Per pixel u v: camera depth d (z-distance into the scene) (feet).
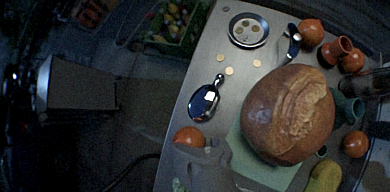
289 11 3.957
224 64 1.156
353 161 0.937
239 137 1.109
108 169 4.412
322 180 0.855
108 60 4.645
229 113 1.131
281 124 0.687
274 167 1.056
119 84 4.494
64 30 5.641
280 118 0.687
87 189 4.576
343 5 3.686
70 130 4.839
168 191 1.153
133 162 3.298
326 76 1.053
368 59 0.991
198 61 1.182
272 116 0.684
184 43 2.676
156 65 4.344
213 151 0.684
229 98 1.137
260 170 1.056
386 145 0.620
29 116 2.152
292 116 0.663
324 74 1.056
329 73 1.051
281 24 1.120
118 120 4.422
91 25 2.424
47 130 3.021
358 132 0.827
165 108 4.225
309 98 0.649
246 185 1.084
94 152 4.539
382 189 0.489
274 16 1.130
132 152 4.296
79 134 4.716
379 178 0.571
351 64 0.858
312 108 0.642
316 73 0.716
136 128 4.314
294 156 0.697
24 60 3.468
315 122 0.651
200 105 1.056
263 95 0.760
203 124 1.149
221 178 0.504
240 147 1.103
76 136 4.743
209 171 0.550
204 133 1.144
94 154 4.537
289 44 0.837
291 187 1.038
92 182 4.526
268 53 1.121
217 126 1.136
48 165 2.933
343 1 3.686
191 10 2.997
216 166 0.603
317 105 0.660
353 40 3.626
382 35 3.368
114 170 4.370
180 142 0.909
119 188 4.317
